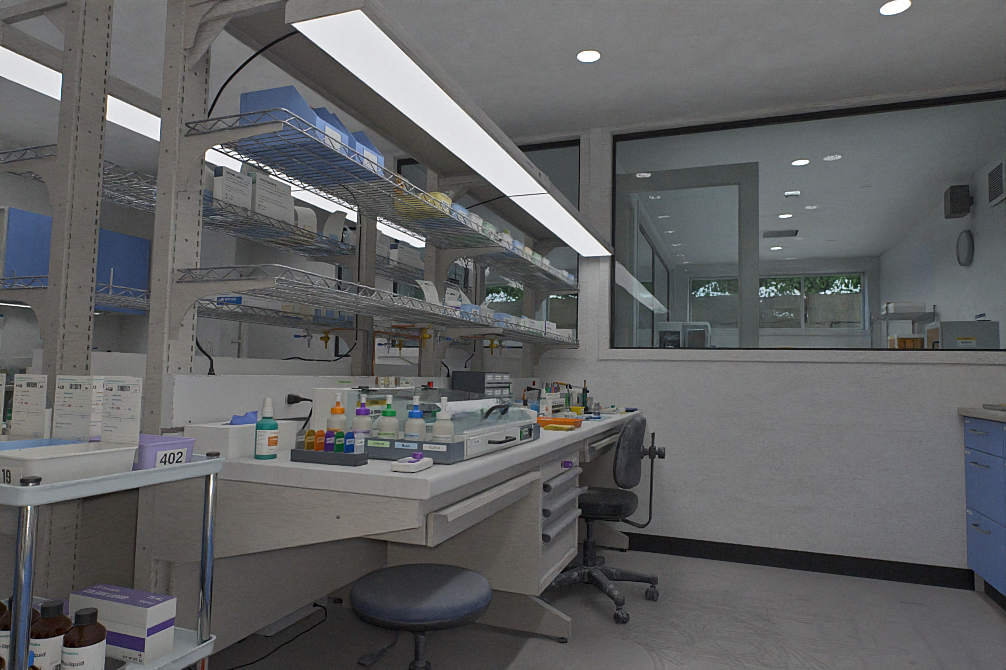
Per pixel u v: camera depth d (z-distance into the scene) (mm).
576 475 2309
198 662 1178
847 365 3440
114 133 4313
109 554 1761
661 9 2720
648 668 2245
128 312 5135
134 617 1146
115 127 4204
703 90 3475
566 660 2294
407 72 1584
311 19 1353
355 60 1529
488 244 2649
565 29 2894
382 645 2386
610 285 3963
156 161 4881
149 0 2738
